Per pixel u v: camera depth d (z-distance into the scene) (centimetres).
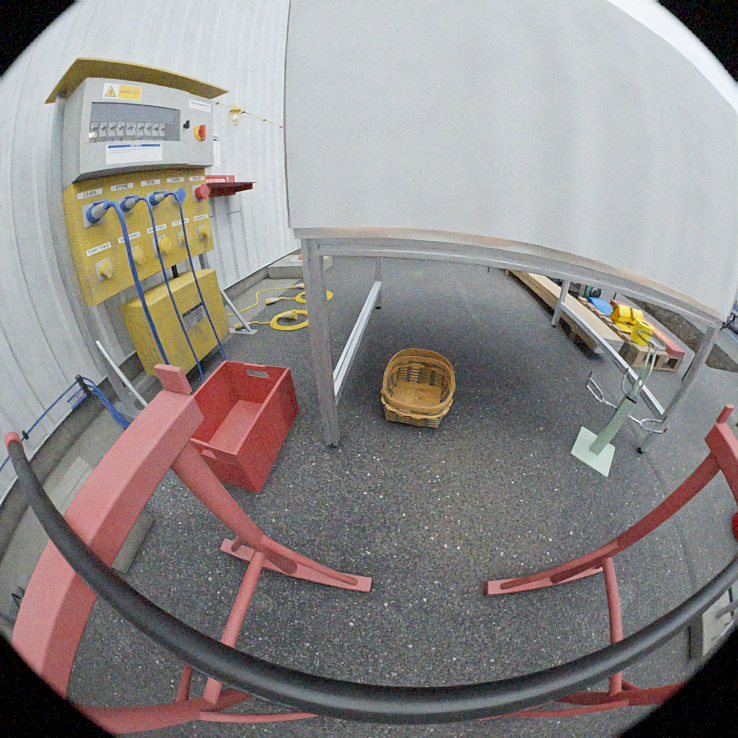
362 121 34.8
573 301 174.1
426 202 42.7
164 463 17.8
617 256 37.5
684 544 28.5
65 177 35.7
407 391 114.8
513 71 23.3
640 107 15.5
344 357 99.7
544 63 19.8
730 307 27.6
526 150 32.7
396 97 31.6
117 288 73.7
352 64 27.8
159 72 39.9
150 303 83.0
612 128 22.9
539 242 41.9
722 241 20.3
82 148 31.8
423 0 15.8
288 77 30.1
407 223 45.4
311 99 33.0
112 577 6.2
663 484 54.4
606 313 169.7
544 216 38.8
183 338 104.7
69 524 8.2
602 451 77.3
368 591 47.5
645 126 17.9
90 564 5.8
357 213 44.9
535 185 36.2
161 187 81.7
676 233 28.4
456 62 25.0
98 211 49.6
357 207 44.3
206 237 122.6
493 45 20.4
